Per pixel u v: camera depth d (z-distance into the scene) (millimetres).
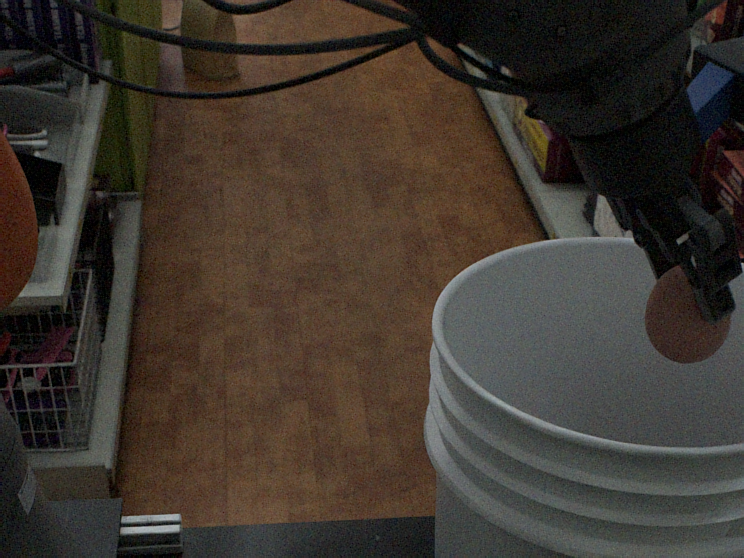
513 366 1011
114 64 2968
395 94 4277
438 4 560
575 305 995
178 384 2750
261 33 4793
